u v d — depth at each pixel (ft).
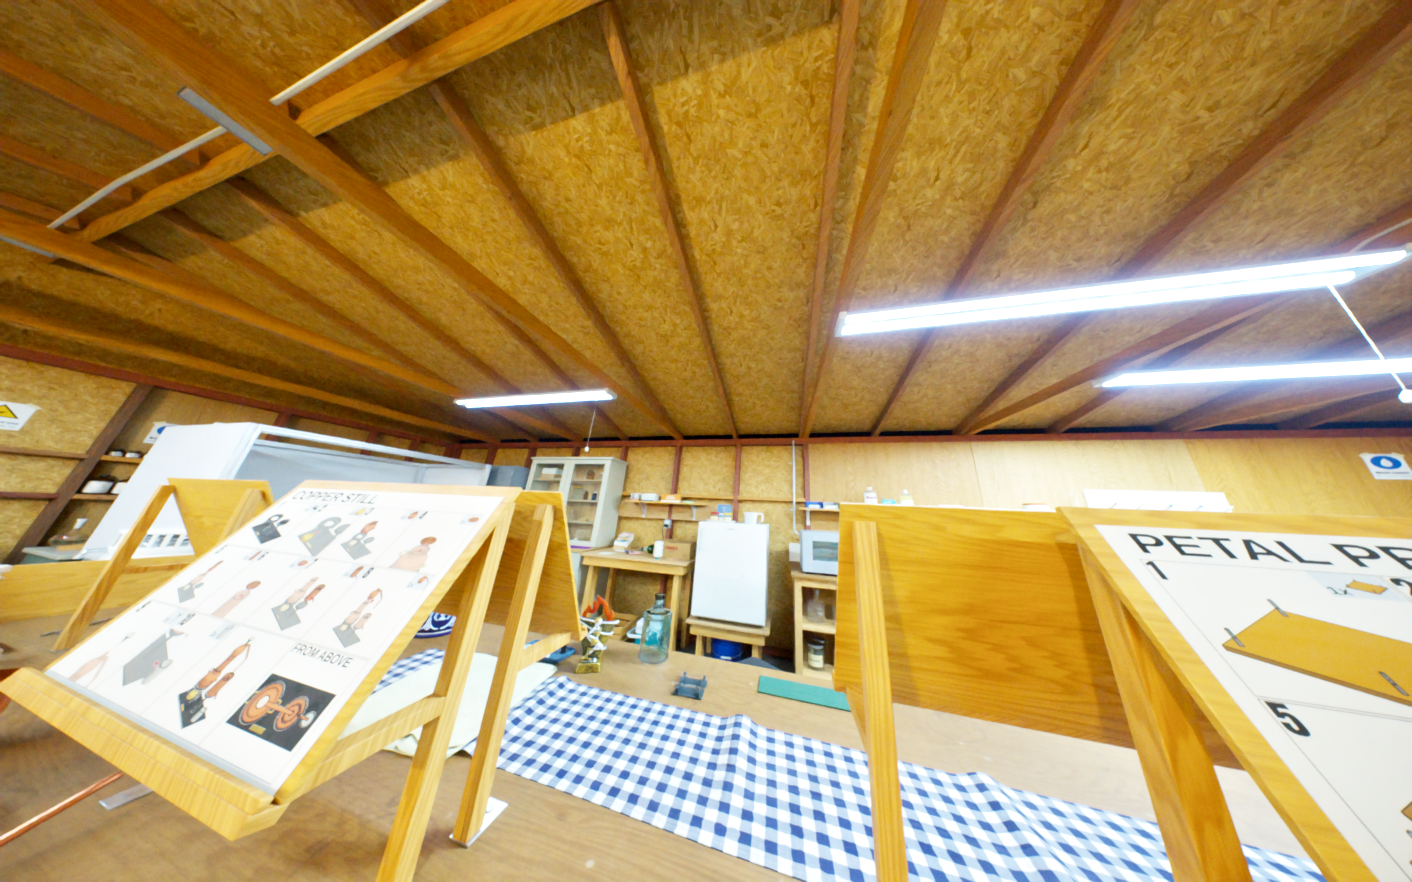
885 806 0.820
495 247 4.873
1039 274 4.345
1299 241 3.672
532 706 1.776
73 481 5.906
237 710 0.818
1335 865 0.391
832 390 7.269
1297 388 5.701
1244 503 6.144
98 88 3.319
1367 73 2.446
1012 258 4.191
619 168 3.746
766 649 7.510
